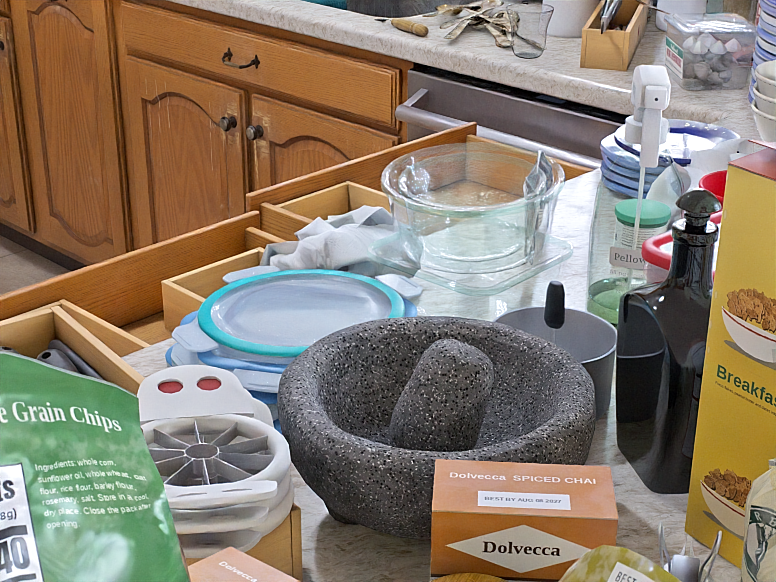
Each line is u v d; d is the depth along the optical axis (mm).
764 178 777
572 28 2260
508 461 809
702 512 892
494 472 762
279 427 1024
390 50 2287
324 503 923
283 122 2581
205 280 1564
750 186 788
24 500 517
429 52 2222
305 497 952
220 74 2686
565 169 1899
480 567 740
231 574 666
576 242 1406
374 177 1893
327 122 2487
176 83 2800
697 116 1882
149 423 837
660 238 1088
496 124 2180
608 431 1041
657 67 1092
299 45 2491
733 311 824
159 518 542
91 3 2940
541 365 936
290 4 2508
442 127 2179
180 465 801
